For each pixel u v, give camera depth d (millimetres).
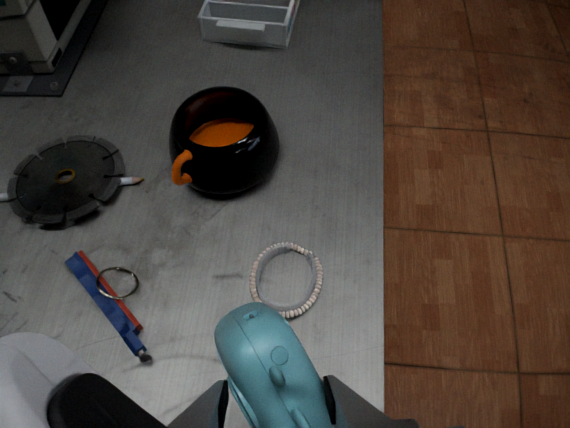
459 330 1303
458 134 1645
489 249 1421
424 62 1829
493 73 1788
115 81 624
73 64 639
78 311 465
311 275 473
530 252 1410
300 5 686
